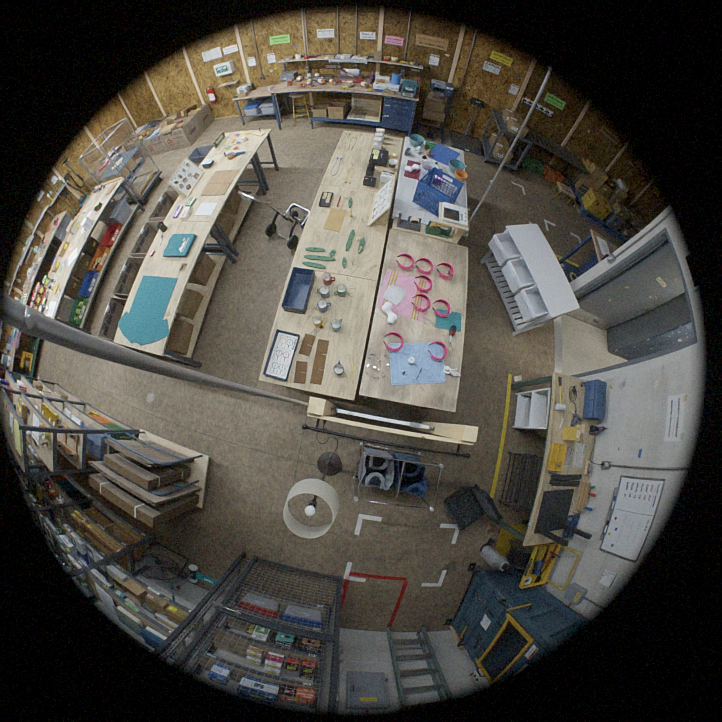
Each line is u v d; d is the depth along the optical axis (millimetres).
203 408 2690
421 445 2635
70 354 2798
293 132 3607
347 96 3358
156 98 2714
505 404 2717
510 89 2269
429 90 2912
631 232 3021
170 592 1863
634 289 1816
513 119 2495
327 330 2077
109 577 1358
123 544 1847
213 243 2897
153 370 258
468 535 2424
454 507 2387
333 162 2467
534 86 1932
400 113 3033
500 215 3250
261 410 2696
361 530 2454
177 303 2127
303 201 3234
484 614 1697
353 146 2534
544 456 1866
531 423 2340
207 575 2275
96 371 2752
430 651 1635
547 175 3438
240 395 2724
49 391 2160
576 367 2805
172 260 2222
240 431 2649
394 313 2066
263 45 2077
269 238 3110
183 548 2337
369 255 2214
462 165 2338
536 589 1637
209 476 2541
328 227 2268
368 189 2378
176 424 2646
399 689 1014
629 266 1630
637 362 1471
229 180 2423
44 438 1188
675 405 922
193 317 2686
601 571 1054
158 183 3439
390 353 1999
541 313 2385
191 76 2450
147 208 3311
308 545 2412
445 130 3687
